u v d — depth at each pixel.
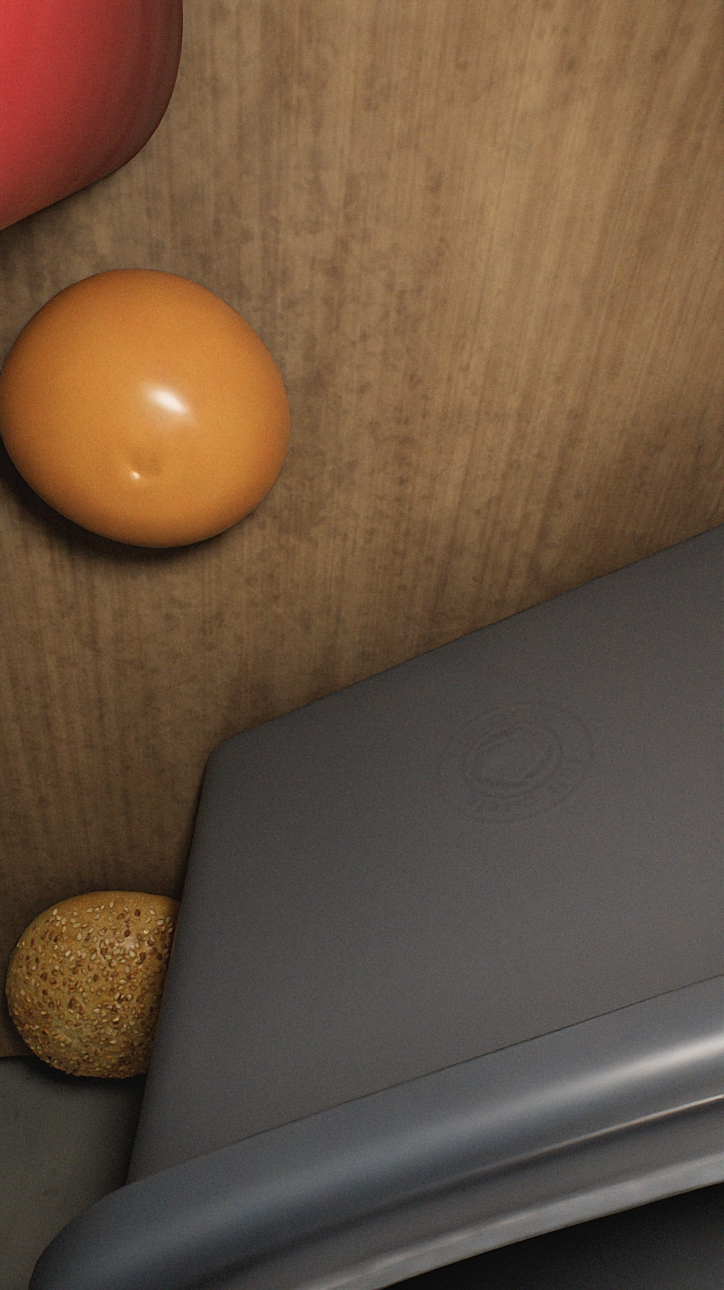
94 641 0.206
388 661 0.219
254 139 0.148
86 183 0.109
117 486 0.129
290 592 0.203
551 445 0.187
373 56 0.143
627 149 0.155
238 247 0.158
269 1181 0.108
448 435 0.183
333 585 0.203
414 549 0.199
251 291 0.162
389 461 0.185
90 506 0.133
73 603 0.199
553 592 0.211
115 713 0.220
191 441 0.127
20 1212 0.309
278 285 0.162
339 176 0.152
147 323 0.124
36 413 0.127
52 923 0.245
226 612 0.204
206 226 0.155
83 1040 0.242
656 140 0.155
